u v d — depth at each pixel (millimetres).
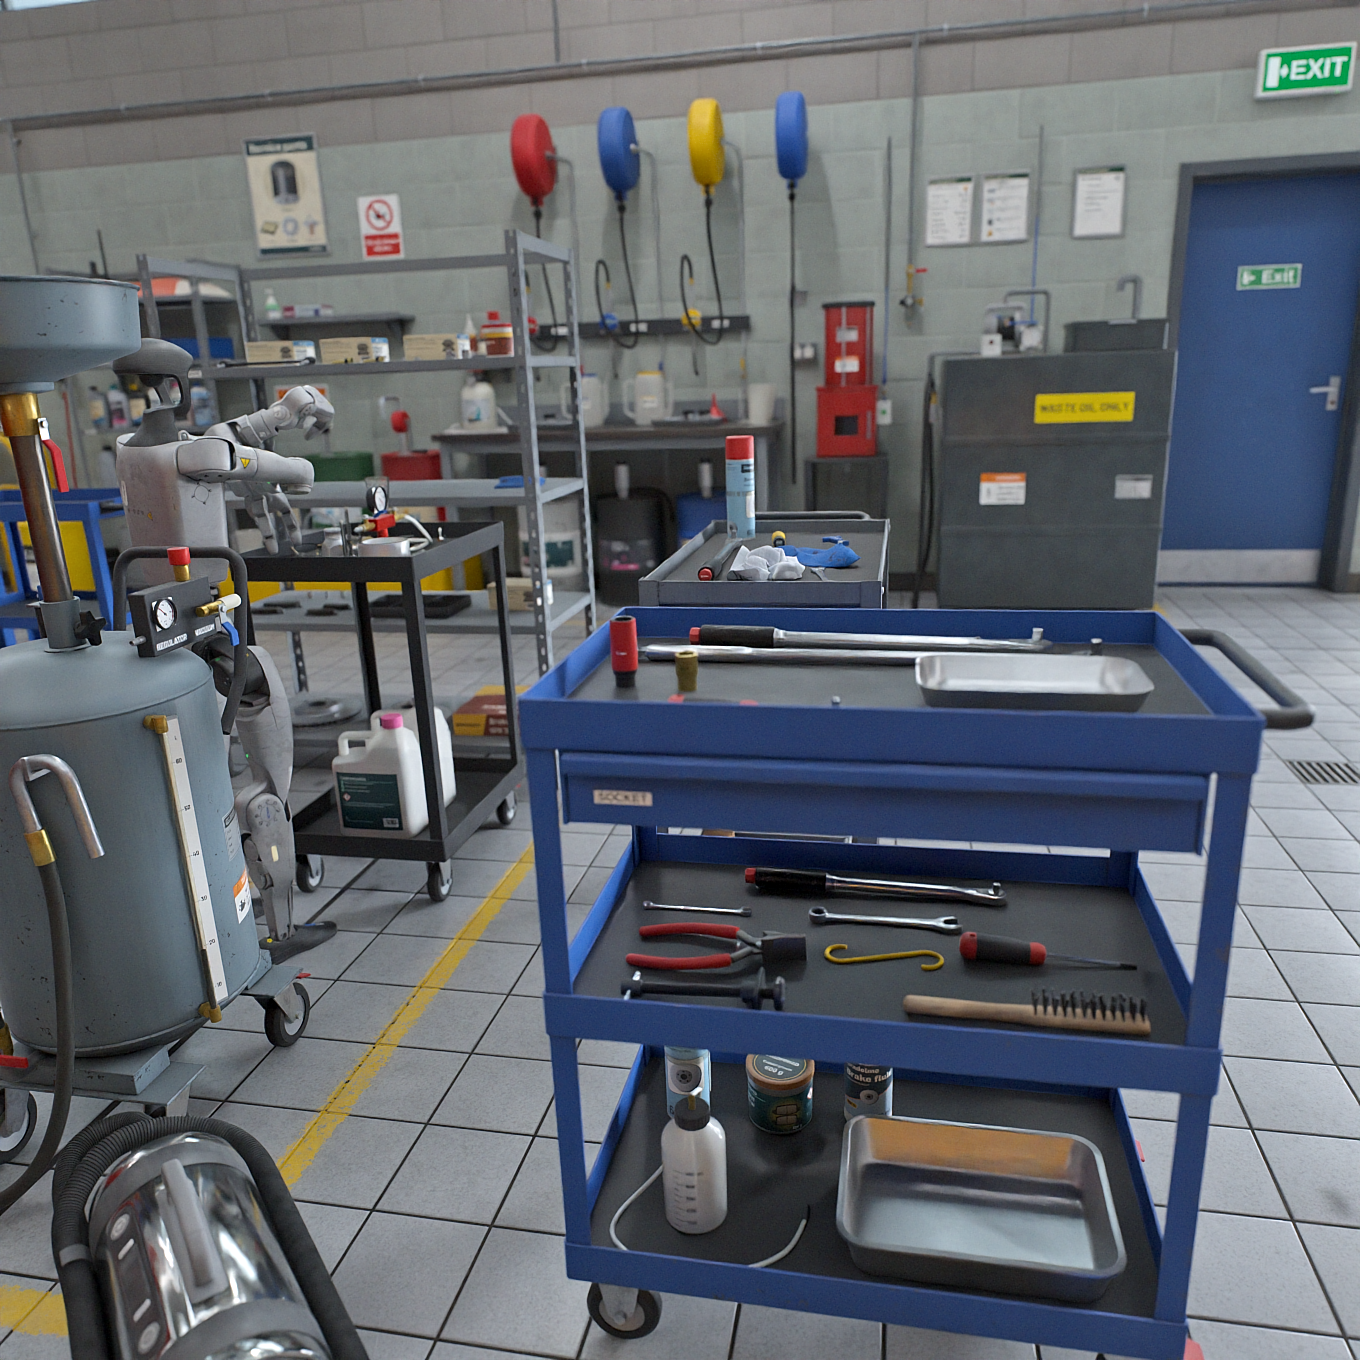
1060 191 5203
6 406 1552
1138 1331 1192
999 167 5225
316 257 6022
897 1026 1141
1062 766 1024
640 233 5643
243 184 5984
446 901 2593
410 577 2307
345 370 3007
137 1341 1155
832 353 5303
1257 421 5460
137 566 6365
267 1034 1994
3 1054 1637
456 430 5857
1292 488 5518
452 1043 2037
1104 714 1002
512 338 2885
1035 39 5041
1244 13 4854
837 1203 1426
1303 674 4149
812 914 1440
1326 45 4778
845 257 5479
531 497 3007
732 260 5591
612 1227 1393
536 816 1158
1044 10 5001
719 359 5749
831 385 5351
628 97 5463
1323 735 3486
